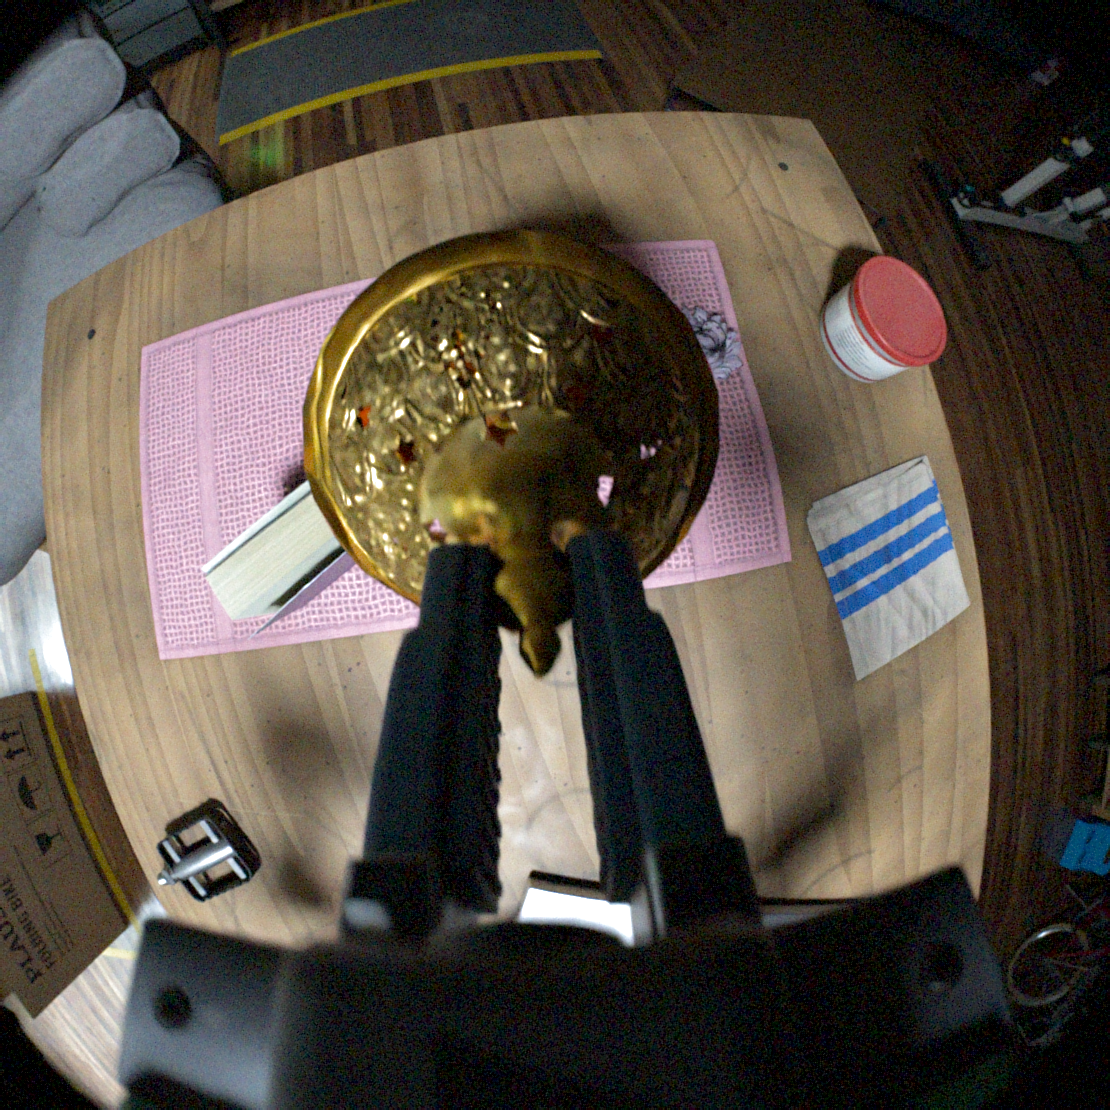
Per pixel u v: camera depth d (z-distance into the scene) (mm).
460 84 1282
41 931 761
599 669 66
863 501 410
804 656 408
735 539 403
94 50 338
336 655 384
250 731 377
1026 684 1354
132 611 372
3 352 650
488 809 58
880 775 410
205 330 380
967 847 418
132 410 376
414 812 50
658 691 61
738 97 870
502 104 1288
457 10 1290
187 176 729
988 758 421
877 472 417
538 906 369
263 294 387
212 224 385
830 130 884
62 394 370
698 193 414
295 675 382
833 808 407
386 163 397
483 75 1288
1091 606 1393
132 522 375
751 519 405
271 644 378
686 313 396
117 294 377
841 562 407
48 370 369
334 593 383
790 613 408
